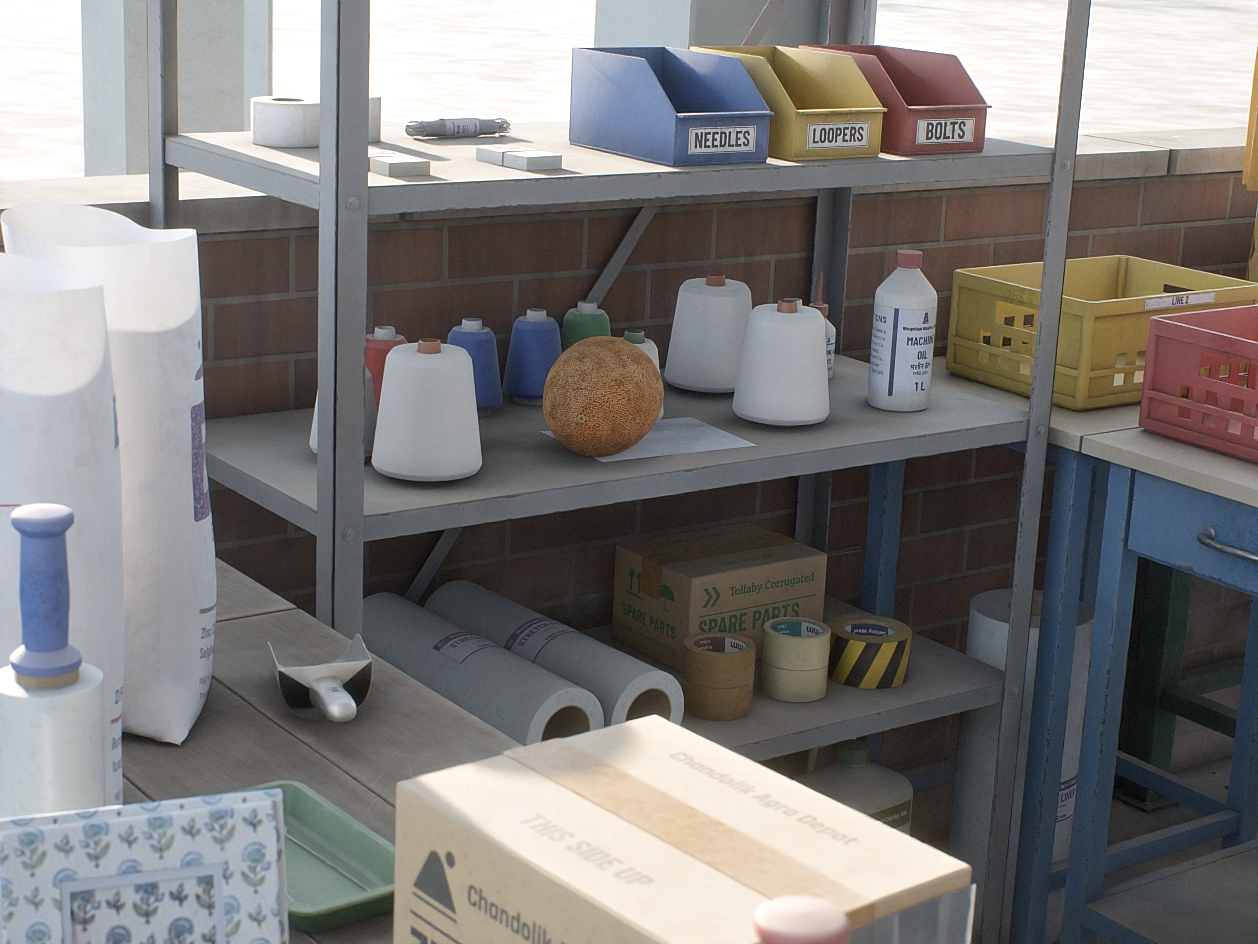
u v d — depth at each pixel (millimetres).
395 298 3098
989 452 3875
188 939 1408
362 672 2182
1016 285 3419
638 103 2770
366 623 3098
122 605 1872
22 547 1496
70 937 1378
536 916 1325
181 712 2127
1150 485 3153
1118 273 3748
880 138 2914
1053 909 3645
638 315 3354
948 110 2973
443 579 3262
